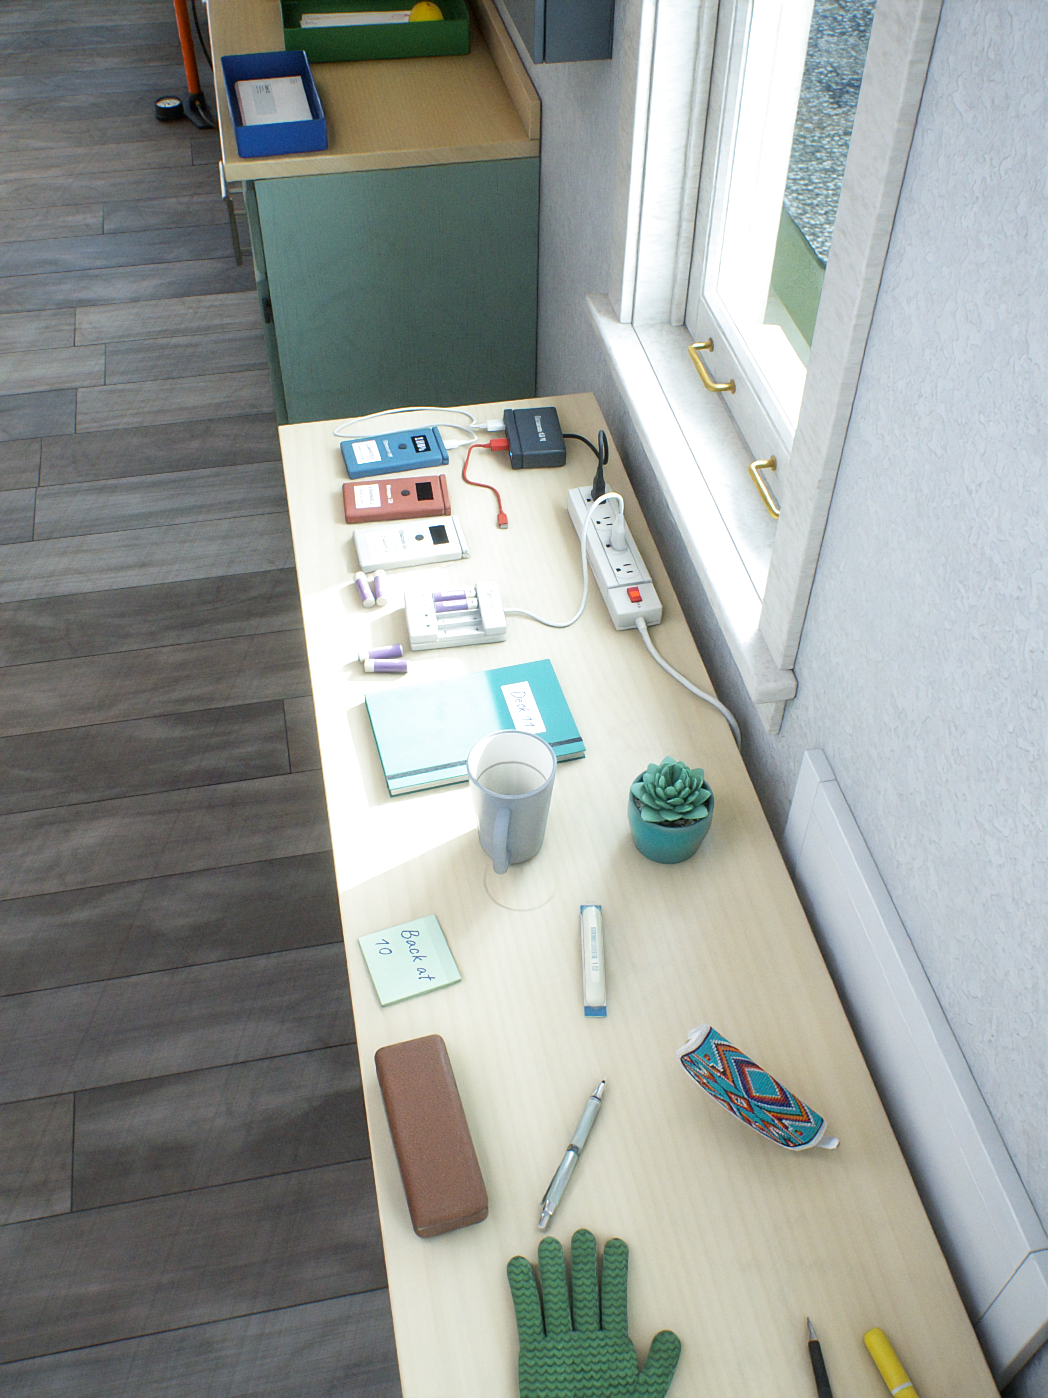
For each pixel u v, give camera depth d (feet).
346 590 5.255
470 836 4.451
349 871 4.350
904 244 3.203
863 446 3.593
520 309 7.755
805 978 4.098
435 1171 3.544
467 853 4.403
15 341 10.782
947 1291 3.474
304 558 5.380
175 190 12.517
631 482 6.159
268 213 7.048
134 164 12.858
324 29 7.528
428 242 7.343
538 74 6.905
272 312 7.518
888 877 3.831
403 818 4.499
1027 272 2.700
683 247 5.472
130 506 9.395
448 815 4.509
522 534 5.493
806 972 4.112
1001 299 2.810
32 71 14.266
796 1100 3.606
